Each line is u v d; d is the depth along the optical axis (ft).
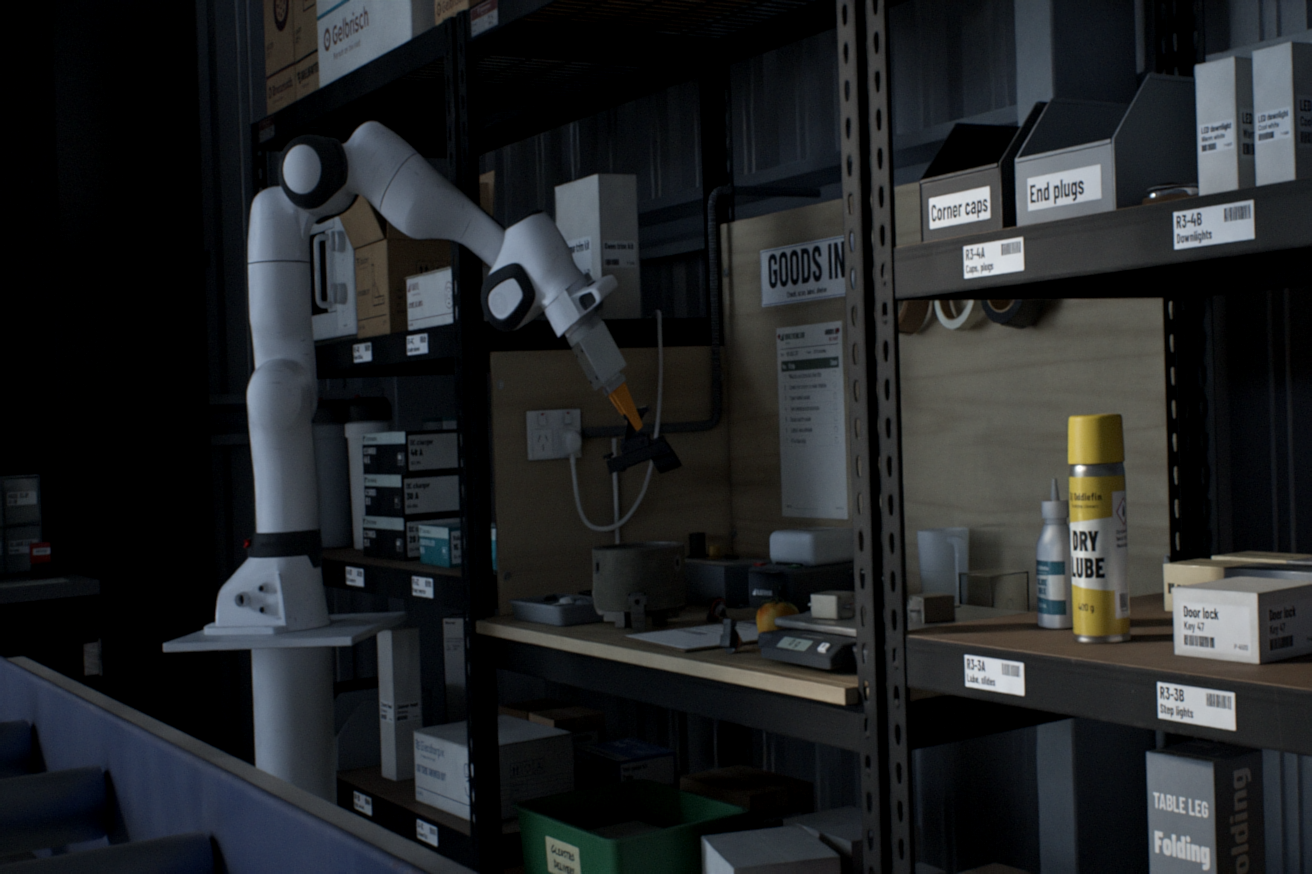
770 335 10.936
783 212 10.768
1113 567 6.415
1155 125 6.130
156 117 15.442
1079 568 6.463
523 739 11.106
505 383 10.467
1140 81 9.273
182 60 15.575
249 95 16.411
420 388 16.773
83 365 15.074
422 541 11.655
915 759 11.575
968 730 7.376
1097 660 6.037
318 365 12.605
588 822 10.549
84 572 15.066
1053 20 8.931
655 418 11.060
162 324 15.457
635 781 10.751
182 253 15.553
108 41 15.214
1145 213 5.765
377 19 11.562
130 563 15.285
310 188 9.609
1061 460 8.766
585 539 10.768
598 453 10.824
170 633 15.476
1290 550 8.814
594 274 11.335
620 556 9.261
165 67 15.489
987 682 6.512
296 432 9.732
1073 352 8.668
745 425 11.213
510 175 16.308
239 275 16.333
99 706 4.761
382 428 13.161
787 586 9.689
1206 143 5.758
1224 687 5.549
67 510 13.940
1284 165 5.492
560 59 10.838
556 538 10.654
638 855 9.379
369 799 12.023
